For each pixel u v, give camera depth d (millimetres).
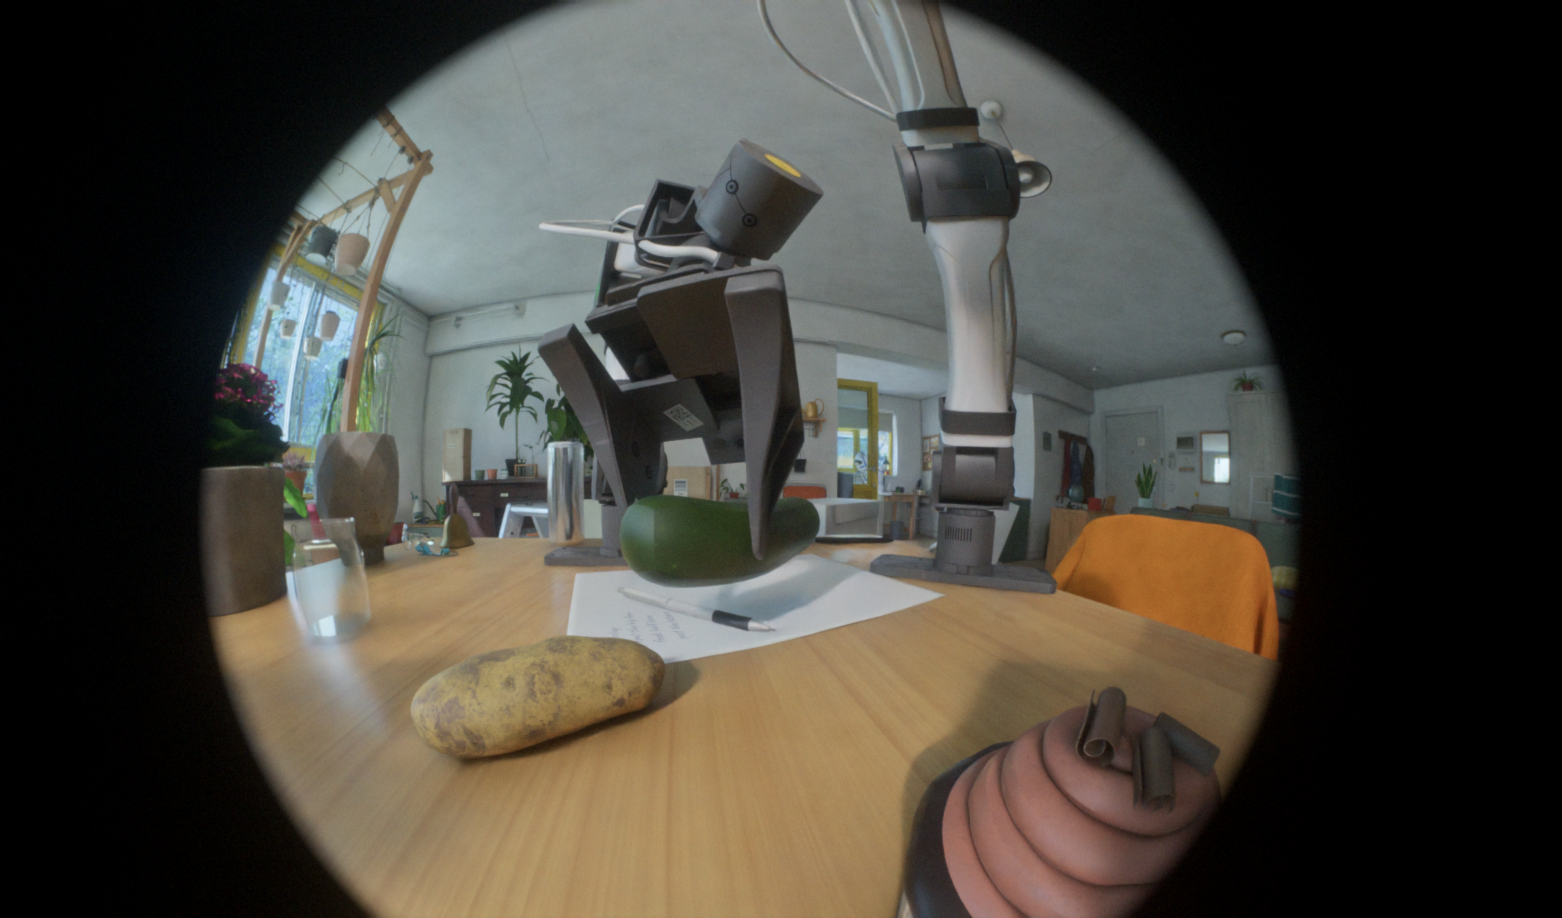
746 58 565
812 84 676
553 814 68
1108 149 448
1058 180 782
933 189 163
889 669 161
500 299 2135
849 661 172
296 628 106
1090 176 651
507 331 2233
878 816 74
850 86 661
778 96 752
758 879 56
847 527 1619
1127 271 1126
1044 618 199
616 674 110
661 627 215
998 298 193
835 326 2696
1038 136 599
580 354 131
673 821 74
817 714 128
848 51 494
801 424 186
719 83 685
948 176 152
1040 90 374
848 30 400
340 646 112
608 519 376
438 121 468
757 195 129
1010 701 117
